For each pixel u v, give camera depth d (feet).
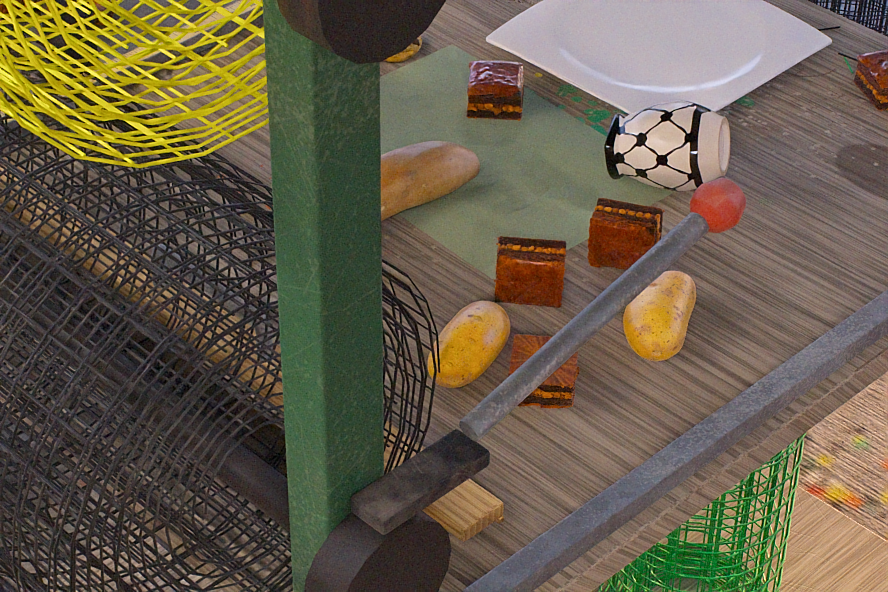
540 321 5.889
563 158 6.511
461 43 7.068
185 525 4.942
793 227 6.225
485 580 5.003
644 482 5.264
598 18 7.099
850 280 6.020
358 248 3.872
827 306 5.927
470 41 7.078
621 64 6.867
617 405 5.604
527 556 5.064
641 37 6.998
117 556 4.349
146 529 4.535
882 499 9.044
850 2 11.642
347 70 3.607
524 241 5.878
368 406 4.143
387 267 6.094
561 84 6.859
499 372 5.717
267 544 4.714
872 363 5.742
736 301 5.950
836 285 6.002
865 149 6.543
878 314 5.782
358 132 3.709
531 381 4.369
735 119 6.684
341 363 4.008
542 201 6.332
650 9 7.142
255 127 4.014
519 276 5.847
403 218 6.283
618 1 7.186
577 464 5.424
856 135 6.605
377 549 4.201
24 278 4.486
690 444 5.373
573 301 5.958
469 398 5.633
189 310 5.831
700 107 6.230
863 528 7.894
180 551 5.295
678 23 7.067
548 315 5.910
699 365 5.730
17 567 4.318
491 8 7.248
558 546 5.090
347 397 4.077
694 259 6.107
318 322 3.908
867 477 9.153
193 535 5.141
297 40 3.534
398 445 4.903
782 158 6.509
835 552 7.797
